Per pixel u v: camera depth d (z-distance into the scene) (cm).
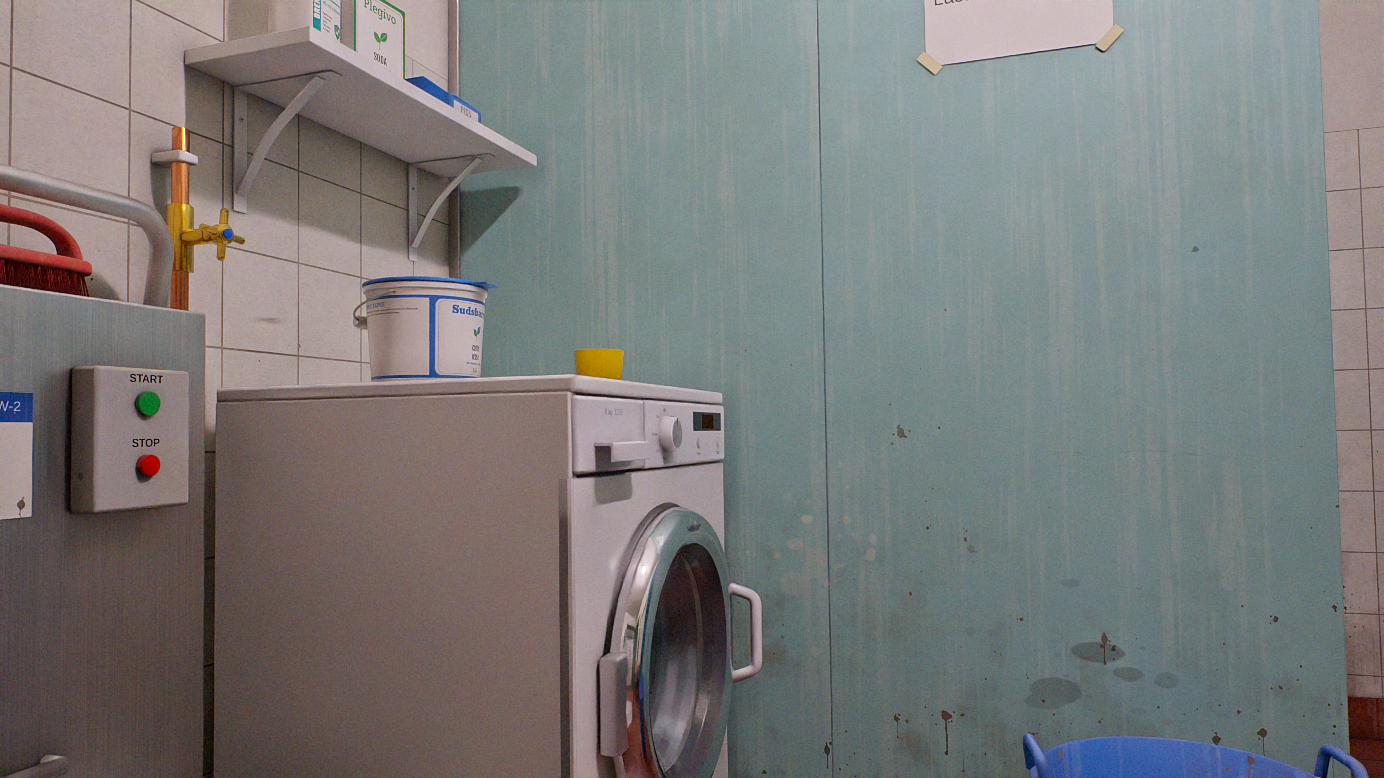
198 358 115.8
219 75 133.3
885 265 161.0
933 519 157.0
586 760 109.9
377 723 116.4
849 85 164.1
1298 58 141.6
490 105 188.1
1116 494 147.9
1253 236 142.8
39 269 100.3
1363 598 227.4
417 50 181.4
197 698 114.3
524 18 186.2
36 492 96.1
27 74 108.5
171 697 110.8
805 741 162.9
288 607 121.5
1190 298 145.3
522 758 109.5
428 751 113.8
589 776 110.5
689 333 172.5
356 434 118.8
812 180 165.8
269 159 144.0
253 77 134.2
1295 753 138.7
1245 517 141.9
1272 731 139.8
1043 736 150.2
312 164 152.9
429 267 183.2
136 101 122.1
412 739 114.6
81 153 114.6
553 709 108.4
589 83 181.0
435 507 114.6
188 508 113.8
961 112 157.7
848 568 161.4
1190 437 144.7
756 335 168.2
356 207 163.0
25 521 95.0
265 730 122.0
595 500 114.2
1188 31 146.7
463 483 113.4
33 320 96.3
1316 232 140.0
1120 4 150.0
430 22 185.8
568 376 109.3
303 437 121.6
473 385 113.4
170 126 127.0
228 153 136.4
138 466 102.6
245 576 124.0
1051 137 152.8
